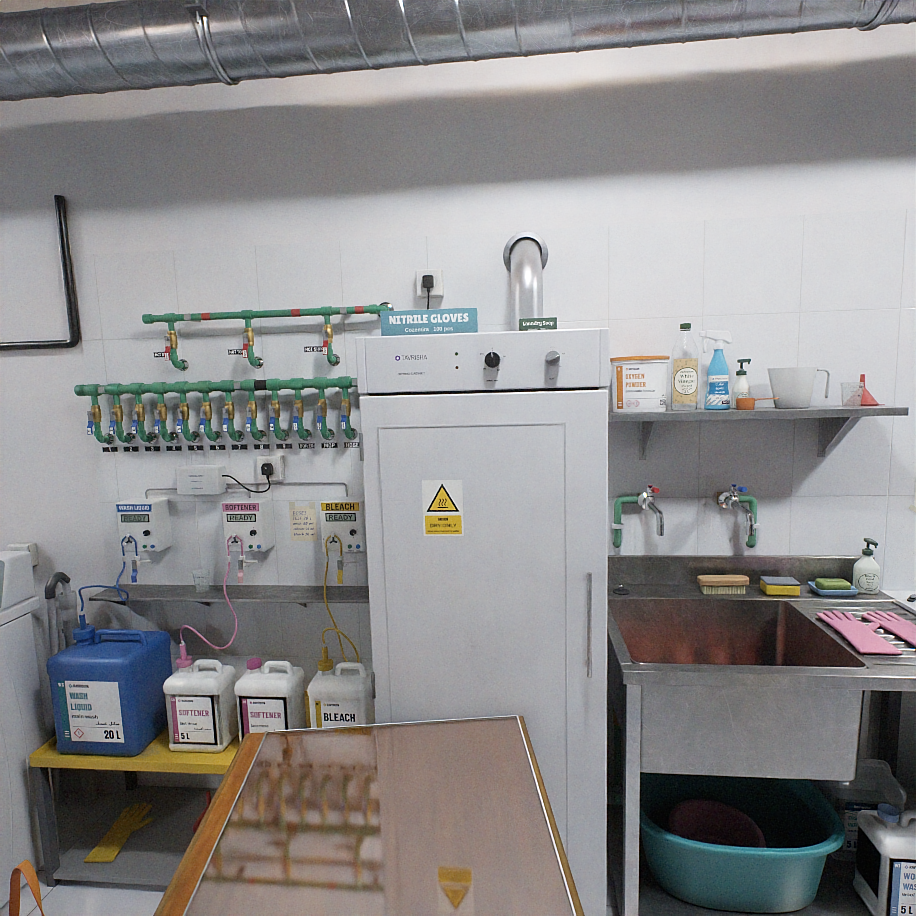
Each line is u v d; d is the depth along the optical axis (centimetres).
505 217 191.1
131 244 204.9
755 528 191.9
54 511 221.2
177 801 221.1
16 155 204.9
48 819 187.6
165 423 205.7
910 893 147.8
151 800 222.1
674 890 159.5
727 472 193.6
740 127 180.7
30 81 161.6
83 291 208.0
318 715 181.0
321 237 197.9
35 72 159.3
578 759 146.5
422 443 140.2
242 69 157.3
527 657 144.5
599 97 183.6
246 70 157.7
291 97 193.0
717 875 153.3
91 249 206.6
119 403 206.5
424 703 148.8
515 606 143.1
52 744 193.4
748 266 184.8
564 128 185.8
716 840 178.5
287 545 212.6
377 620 147.2
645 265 187.9
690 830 179.5
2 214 208.2
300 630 216.4
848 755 141.5
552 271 191.0
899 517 190.0
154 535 207.9
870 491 189.8
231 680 192.3
